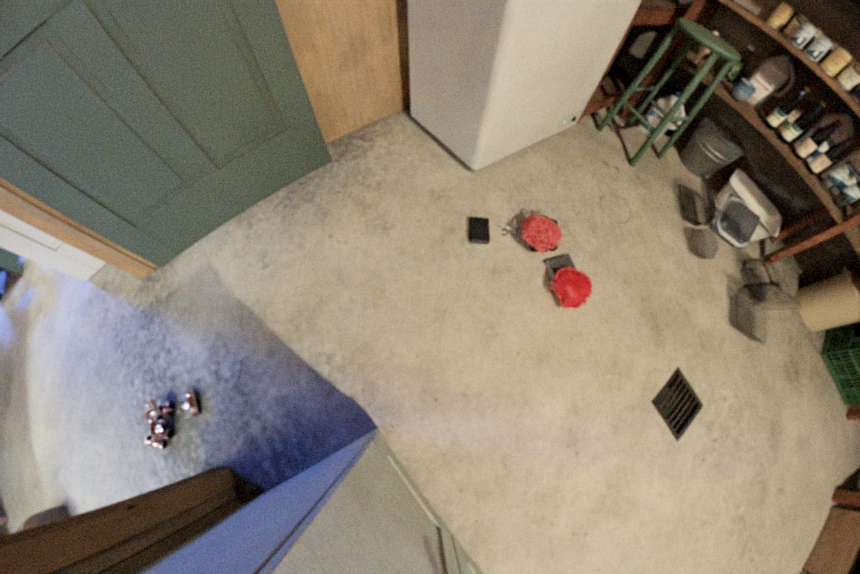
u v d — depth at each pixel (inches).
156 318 33.25
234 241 37.37
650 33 37.39
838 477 18.12
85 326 32.81
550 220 32.82
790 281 33.06
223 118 25.67
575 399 28.82
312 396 29.72
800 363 27.29
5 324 32.90
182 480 21.06
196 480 21.12
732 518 20.70
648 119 43.03
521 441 27.49
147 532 13.32
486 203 38.55
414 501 20.10
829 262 26.63
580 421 27.88
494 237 36.52
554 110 35.27
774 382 26.86
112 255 28.77
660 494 23.71
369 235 36.96
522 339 31.59
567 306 31.27
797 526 17.33
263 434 28.07
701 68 23.15
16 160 12.42
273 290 34.43
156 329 32.64
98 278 36.08
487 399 29.31
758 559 17.16
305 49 28.10
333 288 34.36
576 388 29.27
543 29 20.51
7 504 19.28
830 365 25.29
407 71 39.46
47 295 35.22
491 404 29.09
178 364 30.89
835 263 25.48
